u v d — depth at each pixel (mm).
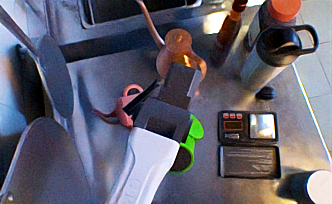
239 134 741
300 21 1836
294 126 748
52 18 800
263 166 718
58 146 551
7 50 598
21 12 726
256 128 734
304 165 720
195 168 718
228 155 726
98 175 714
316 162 722
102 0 943
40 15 751
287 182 709
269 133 730
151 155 343
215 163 722
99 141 738
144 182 323
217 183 708
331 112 1667
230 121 742
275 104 765
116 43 855
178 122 372
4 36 599
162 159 341
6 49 595
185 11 823
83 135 742
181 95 429
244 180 710
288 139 739
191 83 430
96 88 778
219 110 761
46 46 619
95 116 756
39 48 567
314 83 1717
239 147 732
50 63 619
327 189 612
